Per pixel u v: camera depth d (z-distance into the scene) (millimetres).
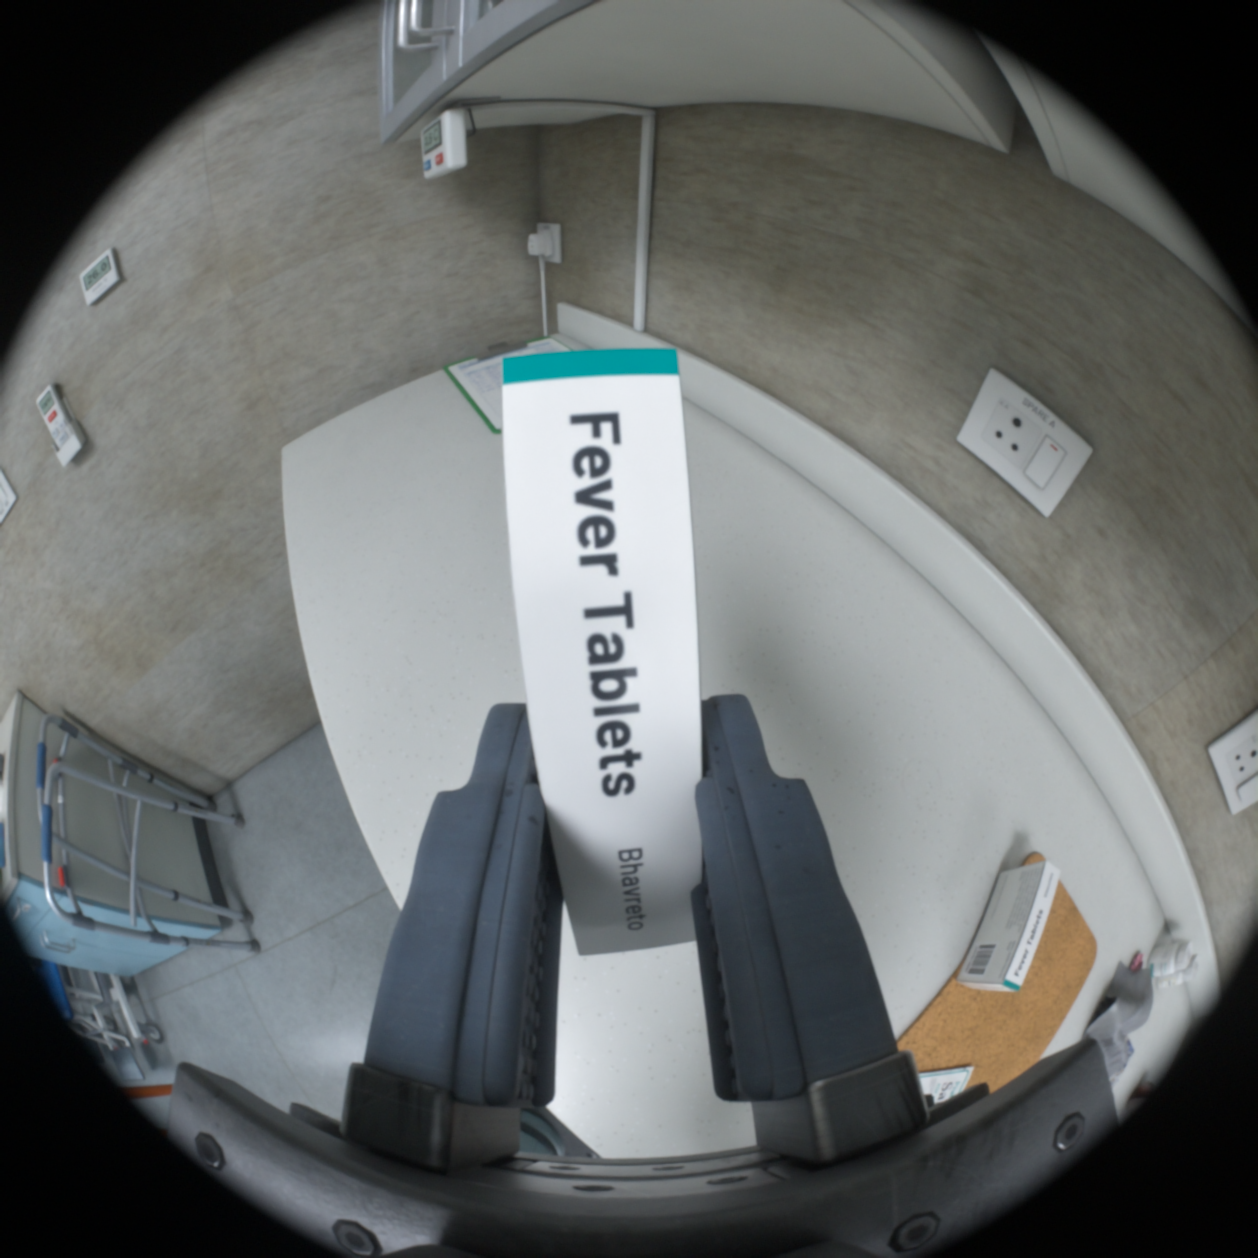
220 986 622
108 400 258
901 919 246
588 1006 219
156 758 738
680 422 56
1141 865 216
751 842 54
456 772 305
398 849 269
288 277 402
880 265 278
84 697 452
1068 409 210
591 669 61
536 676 60
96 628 441
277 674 973
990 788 299
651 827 67
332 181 309
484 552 423
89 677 455
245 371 469
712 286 455
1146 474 164
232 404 490
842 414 430
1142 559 197
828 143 206
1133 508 190
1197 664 155
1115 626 245
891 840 282
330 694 331
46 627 297
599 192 462
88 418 235
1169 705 194
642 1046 203
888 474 418
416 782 298
